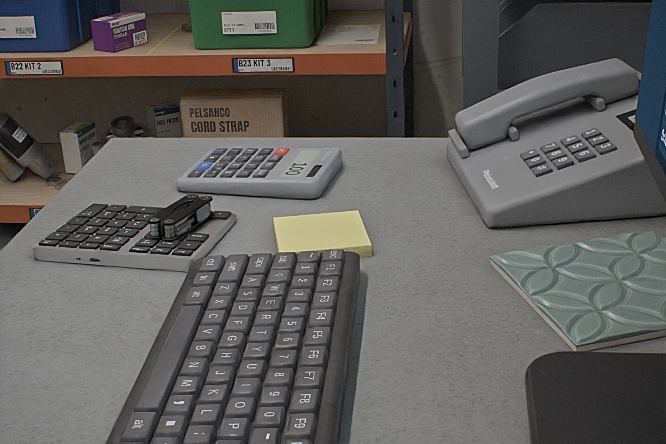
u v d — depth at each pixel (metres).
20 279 0.817
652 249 0.804
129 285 0.799
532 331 0.707
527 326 0.713
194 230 0.872
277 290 0.730
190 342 0.681
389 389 0.646
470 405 0.625
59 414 0.634
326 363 0.641
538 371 0.636
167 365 0.646
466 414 0.617
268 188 0.954
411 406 0.627
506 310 0.736
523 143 0.963
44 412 0.637
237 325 0.687
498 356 0.678
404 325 0.722
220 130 2.548
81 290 0.794
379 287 0.779
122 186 1.004
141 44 2.509
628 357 0.647
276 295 0.726
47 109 3.051
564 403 0.602
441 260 0.818
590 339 0.679
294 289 0.729
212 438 0.571
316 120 2.962
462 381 0.651
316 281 0.751
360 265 0.816
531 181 0.884
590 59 1.204
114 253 0.827
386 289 0.775
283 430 0.578
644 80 0.721
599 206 0.868
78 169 2.791
